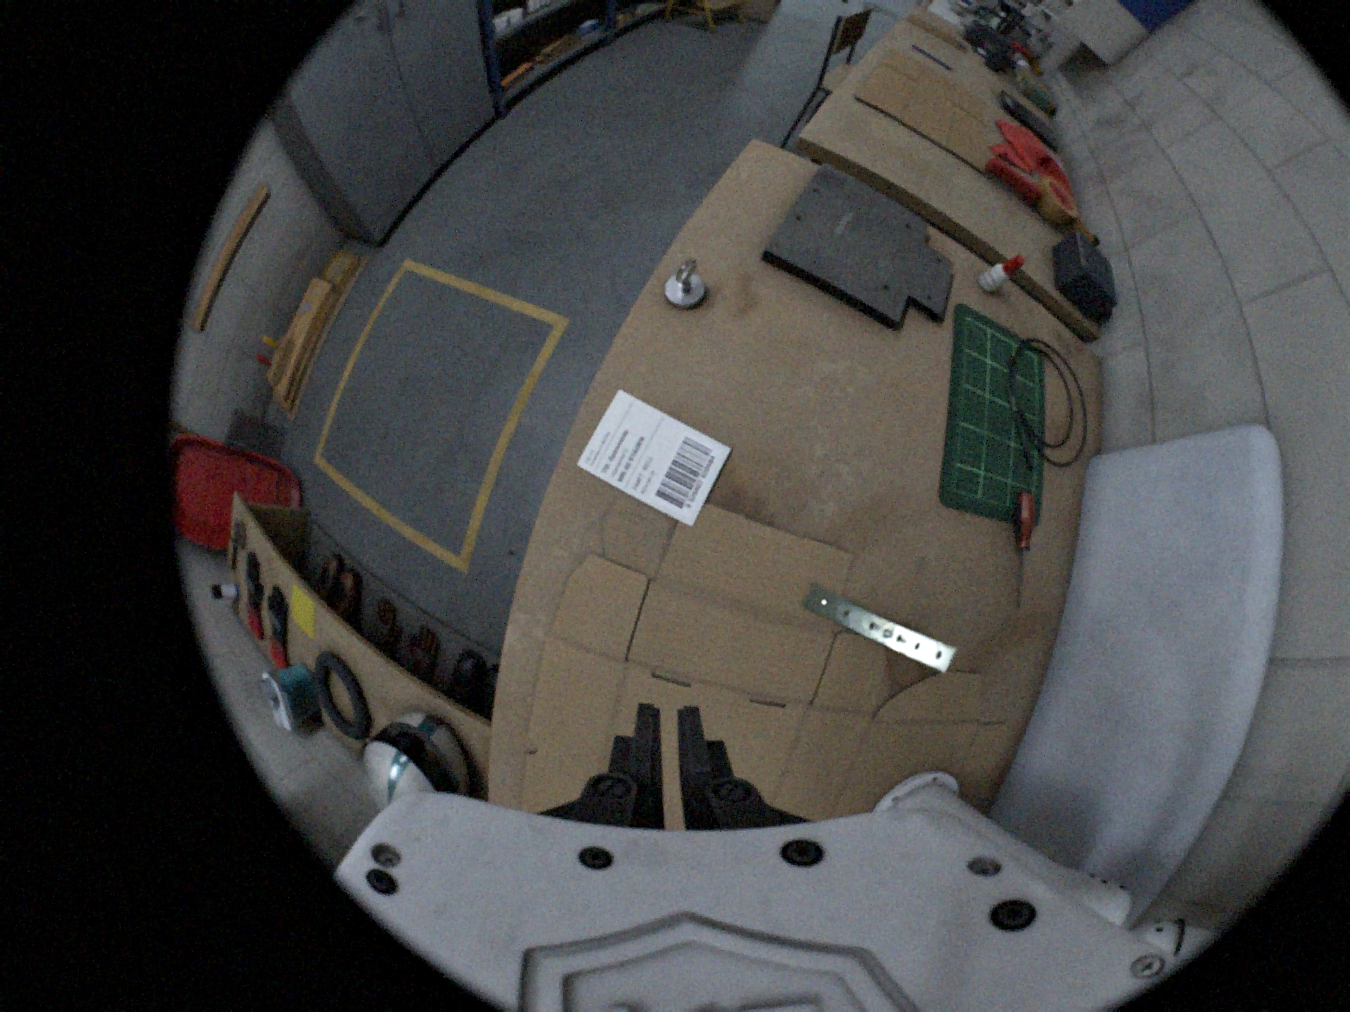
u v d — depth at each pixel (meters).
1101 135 0.645
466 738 0.475
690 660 0.300
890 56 0.592
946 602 0.394
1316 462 0.173
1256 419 0.275
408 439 0.867
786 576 0.341
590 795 0.052
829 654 0.342
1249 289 0.287
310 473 0.635
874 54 0.584
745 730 0.302
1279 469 0.222
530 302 1.087
